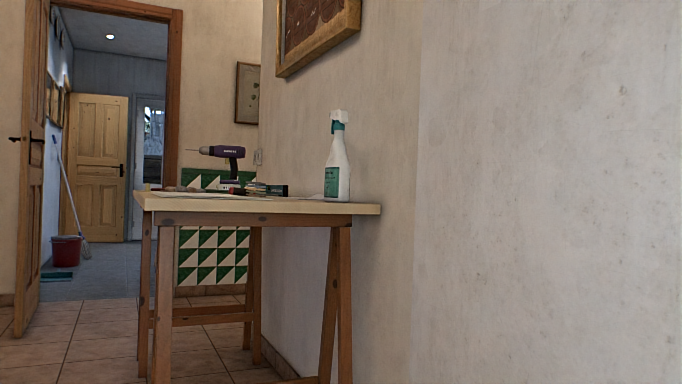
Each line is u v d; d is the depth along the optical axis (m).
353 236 1.574
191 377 2.127
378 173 1.434
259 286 2.350
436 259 1.056
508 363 0.852
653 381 0.622
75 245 4.755
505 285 0.865
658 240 0.622
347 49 1.666
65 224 6.553
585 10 0.733
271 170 2.466
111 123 6.711
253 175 3.831
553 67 0.784
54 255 4.698
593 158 0.712
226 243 3.763
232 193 1.836
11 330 2.688
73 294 3.595
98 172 6.670
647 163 0.638
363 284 1.498
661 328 0.615
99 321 2.926
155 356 1.223
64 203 6.580
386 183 1.389
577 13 0.746
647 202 0.637
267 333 2.434
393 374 1.319
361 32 1.570
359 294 1.521
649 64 0.640
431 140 1.088
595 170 0.708
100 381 2.047
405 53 1.318
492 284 0.895
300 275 2.021
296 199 1.540
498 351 0.876
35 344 2.475
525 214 0.828
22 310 2.550
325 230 1.790
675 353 0.598
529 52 0.832
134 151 7.095
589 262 0.712
